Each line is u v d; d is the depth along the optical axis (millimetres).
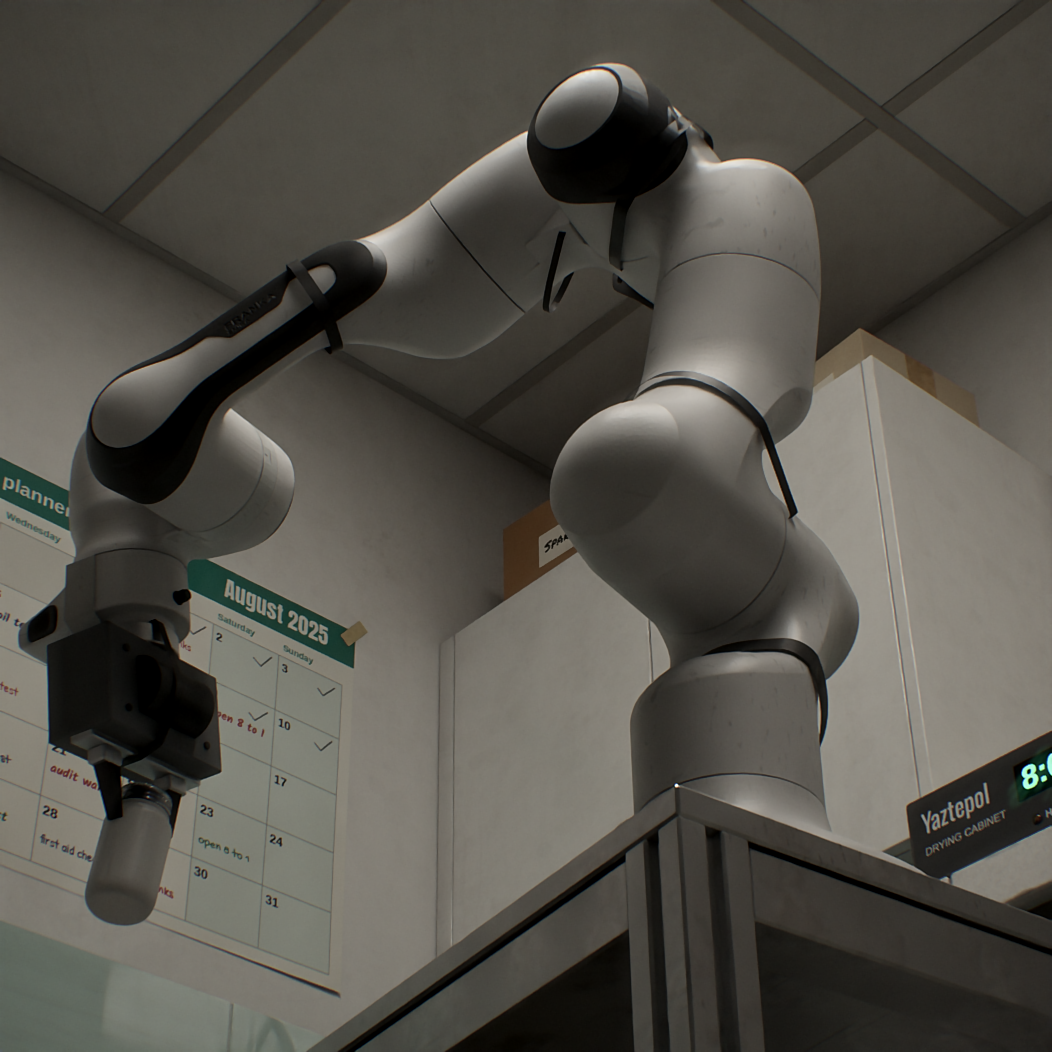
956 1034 1165
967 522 2519
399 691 2889
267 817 2628
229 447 1662
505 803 2729
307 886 2620
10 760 2410
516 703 2796
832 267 2997
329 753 2748
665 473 1316
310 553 2895
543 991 1035
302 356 1637
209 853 2541
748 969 961
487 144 2815
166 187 2864
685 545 1332
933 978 1032
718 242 1480
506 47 2694
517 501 3253
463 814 2786
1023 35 2693
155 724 1649
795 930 994
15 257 2775
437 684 2946
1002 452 2664
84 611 1685
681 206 1526
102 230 2909
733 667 1302
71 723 1620
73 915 2374
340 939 2615
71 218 2878
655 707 1308
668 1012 942
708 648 1393
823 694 1351
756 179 1513
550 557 2927
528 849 2658
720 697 1289
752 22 2667
